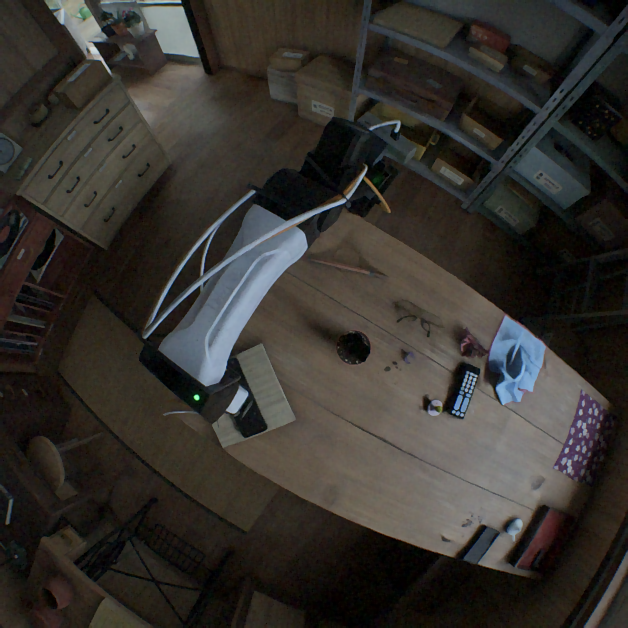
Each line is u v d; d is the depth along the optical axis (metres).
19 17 0.505
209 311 0.267
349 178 0.349
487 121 1.181
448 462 0.694
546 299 1.533
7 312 0.975
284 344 0.747
